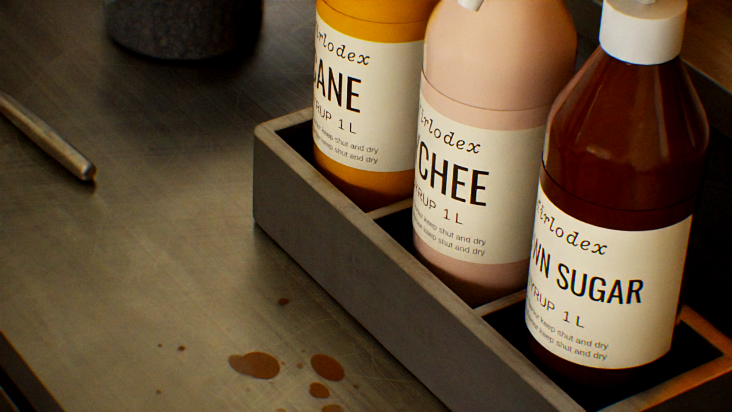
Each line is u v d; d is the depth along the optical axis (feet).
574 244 3.172
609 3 3.016
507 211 3.454
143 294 3.822
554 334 3.295
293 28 4.701
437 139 3.422
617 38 3.021
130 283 3.849
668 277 3.211
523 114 3.340
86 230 3.989
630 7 3.009
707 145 3.130
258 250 3.957
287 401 3.578
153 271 3.884
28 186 4.109
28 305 3.778
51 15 4.706
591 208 3.117
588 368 3.296
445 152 3.420
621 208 3.101
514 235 3.490
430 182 3.485
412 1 3.542
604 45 3.054
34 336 3.701
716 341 3.410
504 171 3.403
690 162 3.091
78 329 3.724
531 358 3.381
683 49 3.711
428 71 3.390
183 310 3.786
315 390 3.604
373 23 3.563
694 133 3.091
